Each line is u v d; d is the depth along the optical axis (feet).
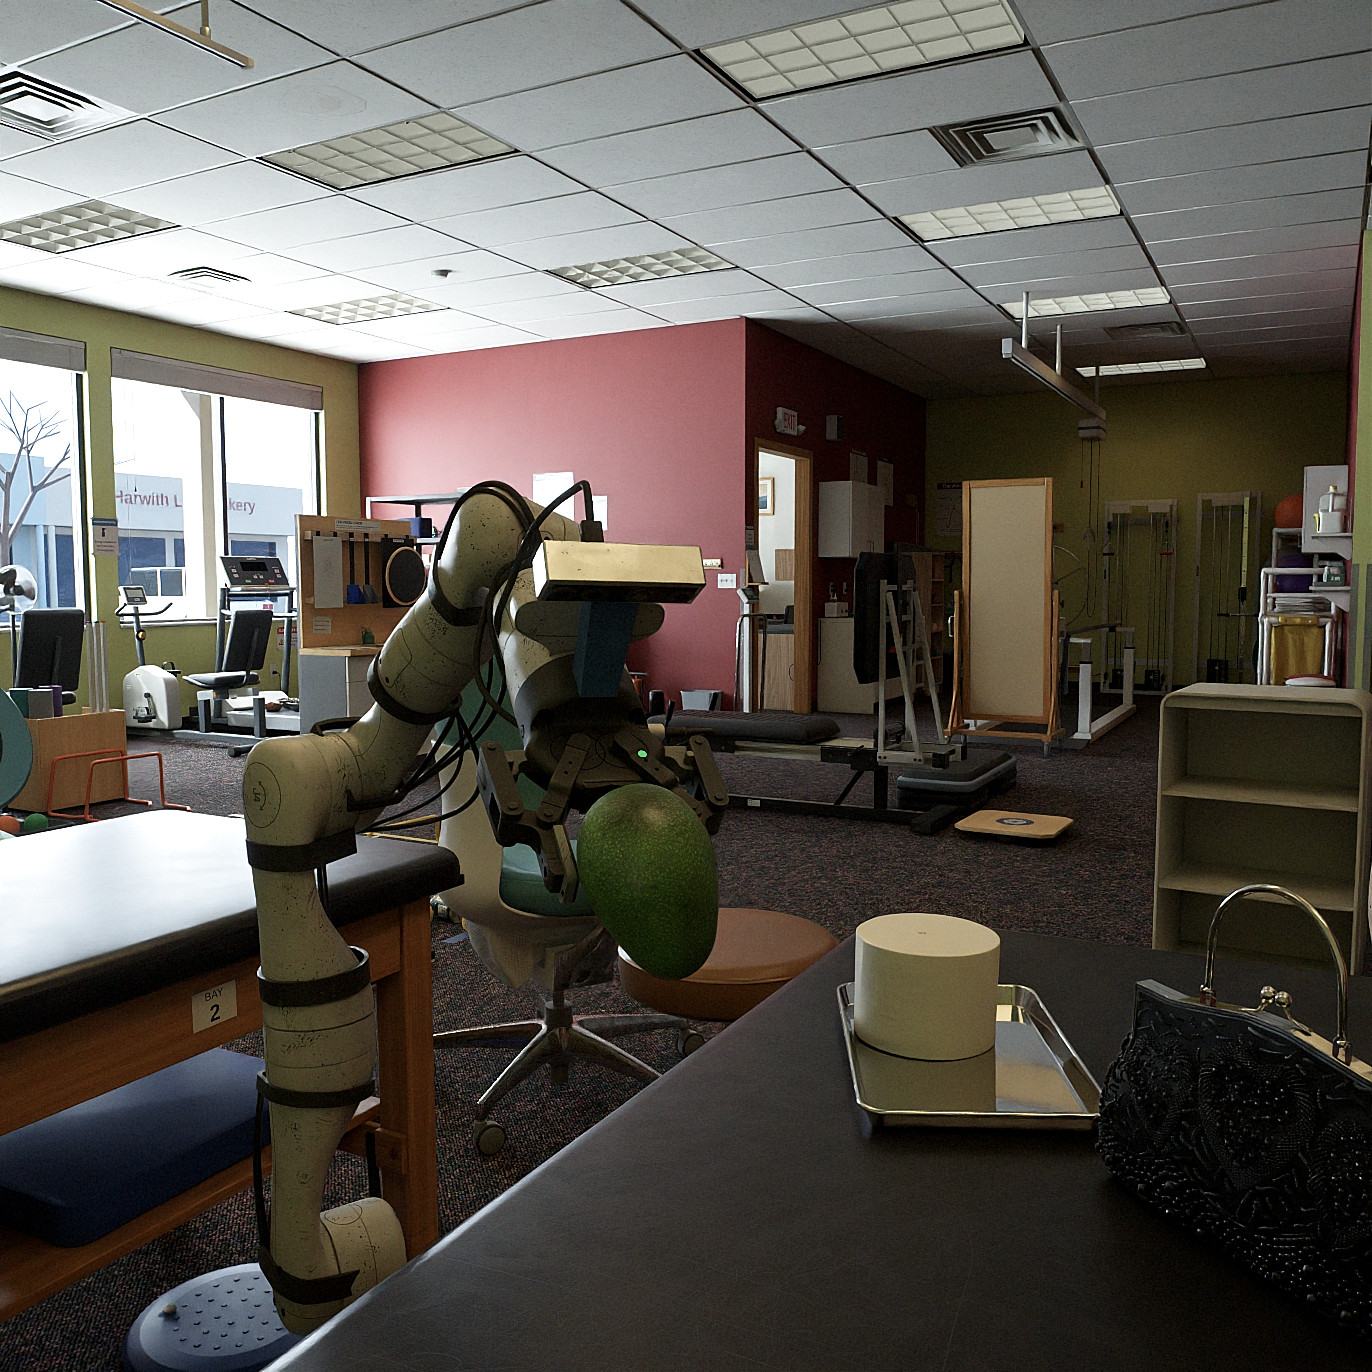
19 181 19.876
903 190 20.639
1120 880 15.461
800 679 35.303
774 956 6.515
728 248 24.261
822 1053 3.529
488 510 2.650
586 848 1.917
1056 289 27.629
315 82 16.058
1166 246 24.023
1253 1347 2.144
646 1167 2.841
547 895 8.183
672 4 13.931
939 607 41.723
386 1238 3.332
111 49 14.969
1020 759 26.074
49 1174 5.204
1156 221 22.351
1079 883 15.318
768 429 32.160
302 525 23.162
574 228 22.855
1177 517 40.611
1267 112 17.081
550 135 18.066
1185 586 40.669
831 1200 2.682
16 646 26.540
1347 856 11.342
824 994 4.047
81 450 29.106
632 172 19.723
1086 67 15.624
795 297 28.513
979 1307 2.277
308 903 3.160
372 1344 2.175
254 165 19.265
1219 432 39.804
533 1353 2.143
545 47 15.056
